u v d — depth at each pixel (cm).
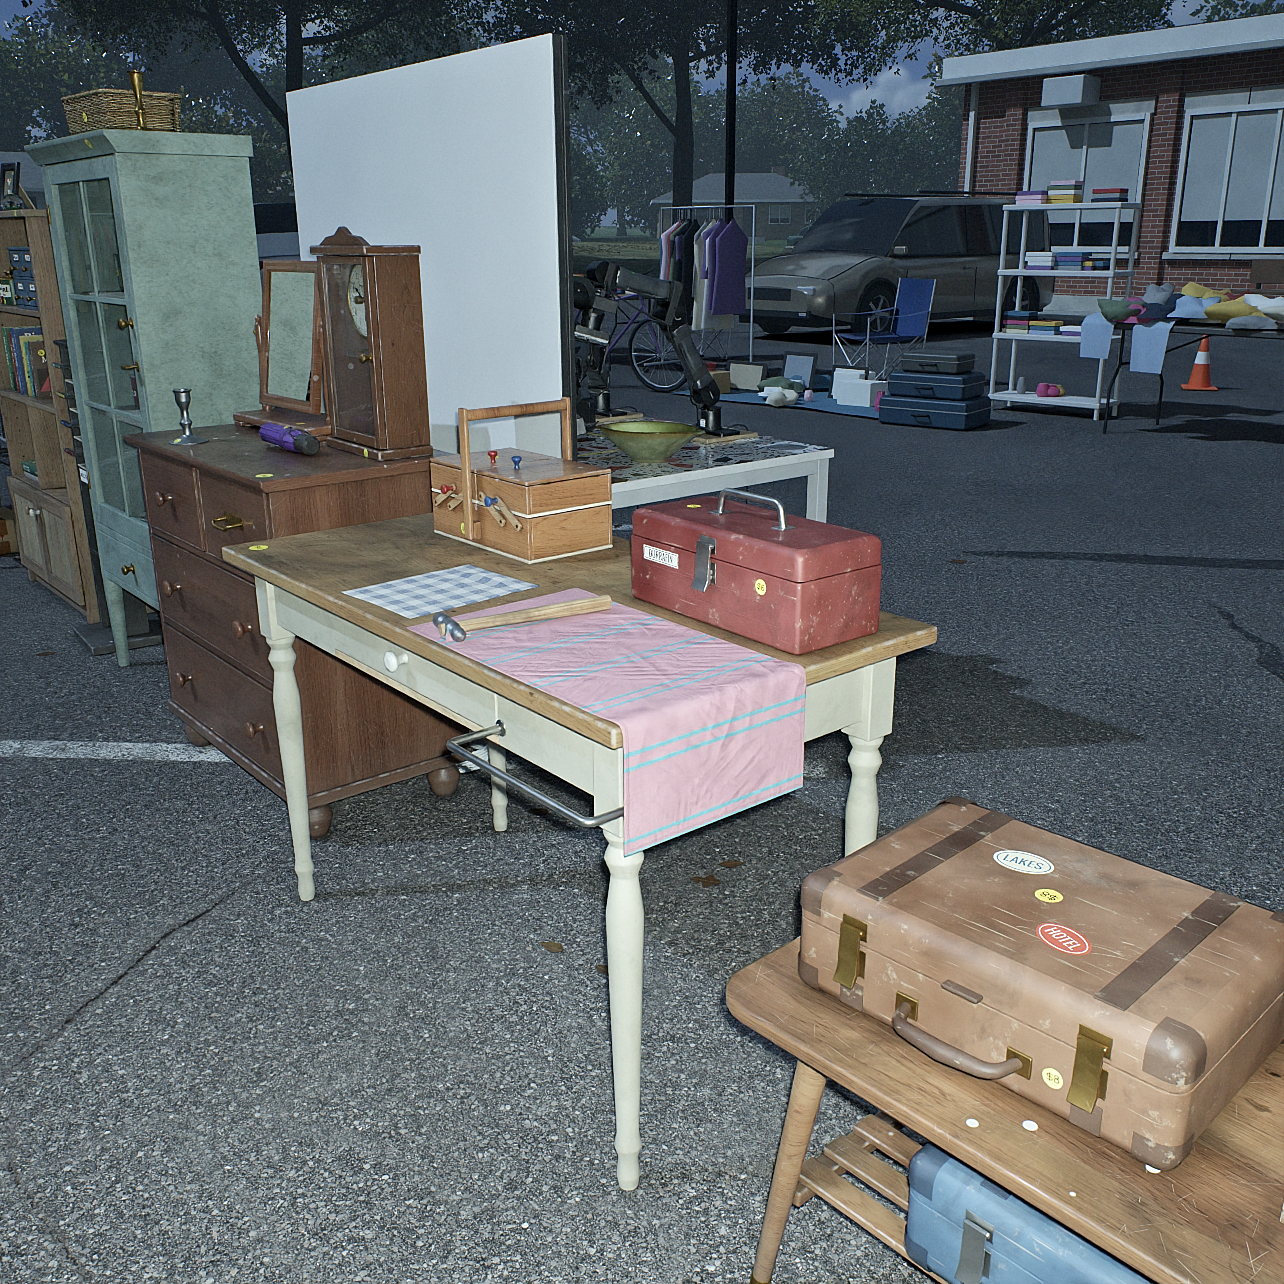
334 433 285.4
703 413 361.3
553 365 280.3
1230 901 135.8
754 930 241.6
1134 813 289.0
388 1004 219.1
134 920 246.7
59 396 413.2
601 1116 190.8
